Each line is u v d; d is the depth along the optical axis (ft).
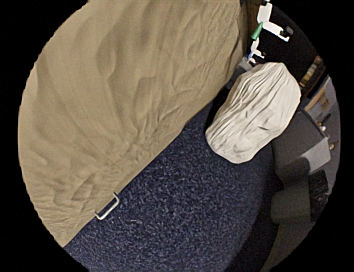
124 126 0.372
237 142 1.302
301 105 1.743
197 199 1.334
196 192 1.403
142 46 0.179
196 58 0.427
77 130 0.172
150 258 0.534
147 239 0.758
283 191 1.335
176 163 1.620
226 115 1.427
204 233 0.975
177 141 1.887
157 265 0.458
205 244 0.836
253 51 1.013
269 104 0.763
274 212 1.143
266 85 0.786
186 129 2.136
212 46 0.425
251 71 1.052
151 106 0.452
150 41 0.181
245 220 1.171
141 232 0.808
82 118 0.172
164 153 1.664
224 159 1.956
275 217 1.024
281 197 1.240
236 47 0.919
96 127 0.238
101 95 0.192
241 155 1.463
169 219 1.045
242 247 0.733
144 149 0.750
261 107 0.873
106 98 0.214
